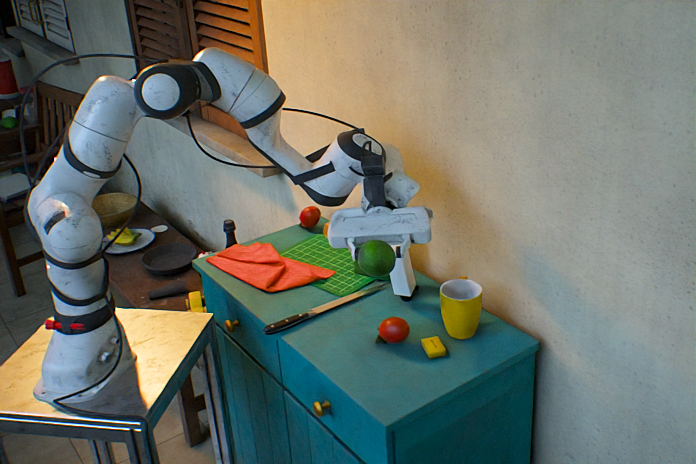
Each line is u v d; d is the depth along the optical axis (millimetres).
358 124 1962
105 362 1539
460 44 1565
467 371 1505
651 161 1268
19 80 5332
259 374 1859
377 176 1460
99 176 1468
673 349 1343
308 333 1655
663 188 1264
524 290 1621
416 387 1467
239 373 1978
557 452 1687
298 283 1836
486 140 1584
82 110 1443
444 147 1703
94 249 1437
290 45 2130
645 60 1223
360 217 1496
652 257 1323
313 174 1575
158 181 3442
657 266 1320
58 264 1454
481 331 1630
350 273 1883
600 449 1570
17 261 3537
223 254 1987
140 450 1460
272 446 1932
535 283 1587
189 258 2838
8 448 2620
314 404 1558
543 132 1447
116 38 3347
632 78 1252
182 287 2619
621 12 1234
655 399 1410
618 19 1242
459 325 1579
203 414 2737
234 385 2040
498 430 1617
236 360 1968
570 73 1354
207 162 2890
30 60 4866
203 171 2951
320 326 1678
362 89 1902
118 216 3137
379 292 1799
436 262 1855
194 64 1446
